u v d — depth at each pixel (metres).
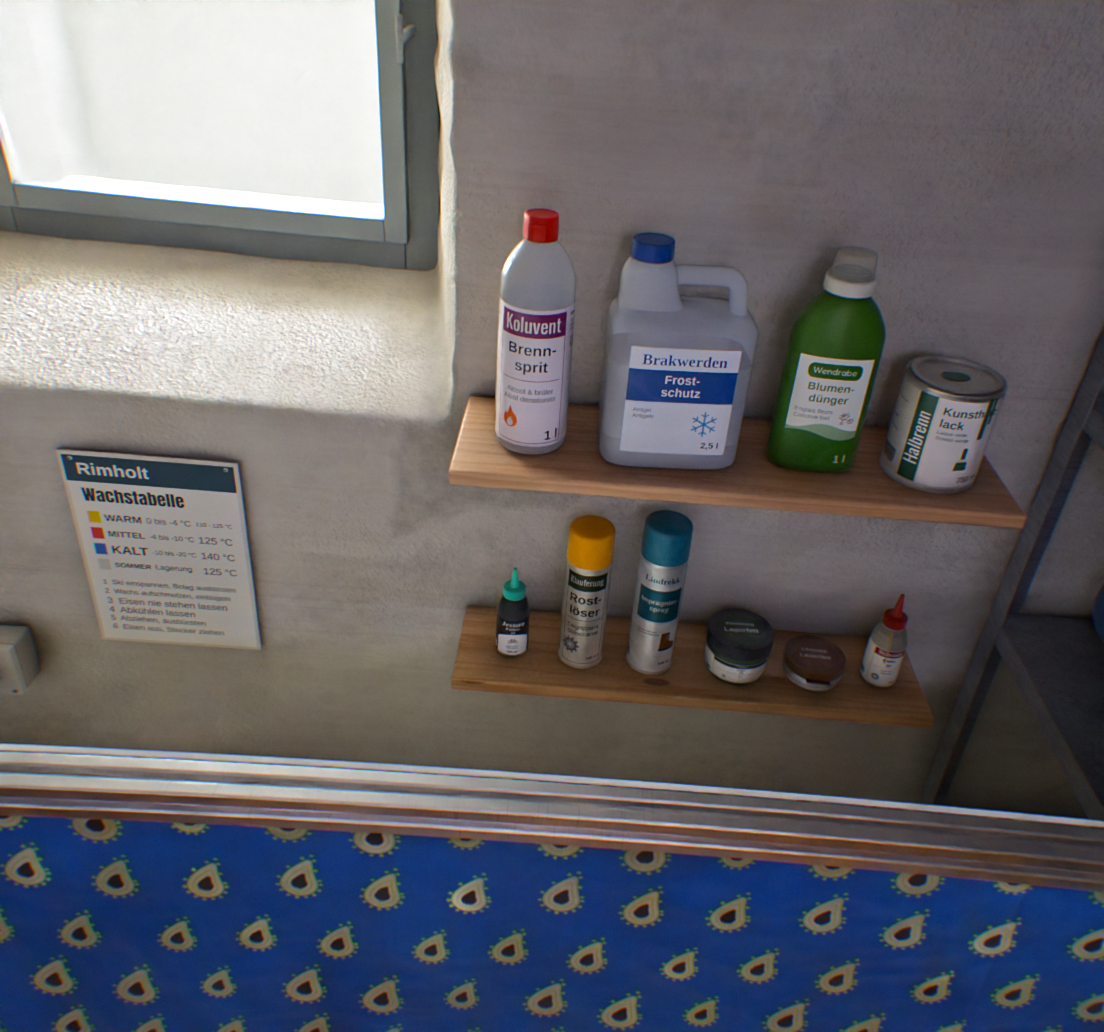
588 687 1.202
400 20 1.140
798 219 1.039
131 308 1.298
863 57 0.954
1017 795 1.489
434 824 0.668
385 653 1.388
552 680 1.208
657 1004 0.819
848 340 0.965
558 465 1.027
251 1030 0.853
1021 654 1.219
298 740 1.487
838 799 0.687
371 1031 0.851
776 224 1.044
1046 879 0.672
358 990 0.820
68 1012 0.842
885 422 1.161
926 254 1.052
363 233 1.341
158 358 1.237
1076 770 1.072
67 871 0.746
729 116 0.985
